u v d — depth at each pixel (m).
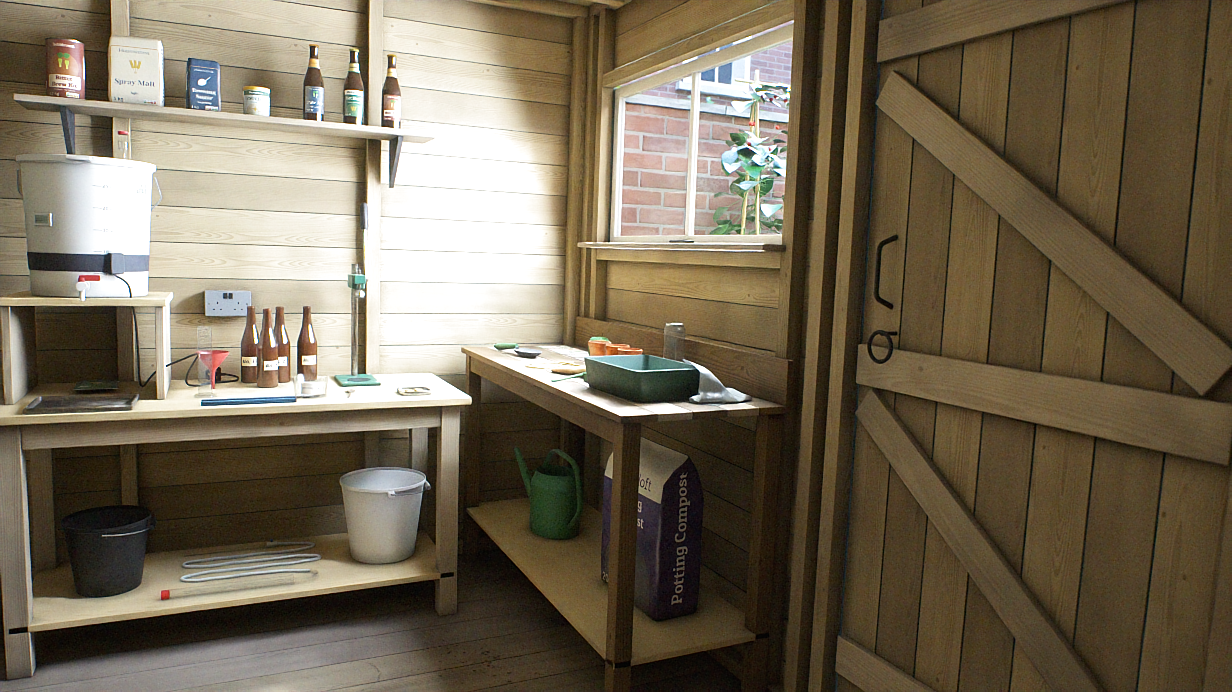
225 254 2.853
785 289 2.173
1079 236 1.455
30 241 2.306
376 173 2.998
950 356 1.745
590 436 3.323
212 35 2.760
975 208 1.682
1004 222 1.620
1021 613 1.569
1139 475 1.383
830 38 2.000
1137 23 1.374
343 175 2.994
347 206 3.012
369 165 2.984
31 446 2.186
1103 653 1.442
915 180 1.826
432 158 3.127
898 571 1.886
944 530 1.737
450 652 2.489
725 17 2.494
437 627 2.651
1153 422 1.340
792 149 2.139
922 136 1.778
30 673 2.231
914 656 1.844
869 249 1.959
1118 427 1.394
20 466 2.171
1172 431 1.313
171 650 2.423
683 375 2.157
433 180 3.138
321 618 2.679
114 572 2.417
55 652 2.376
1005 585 1.601
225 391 2.603
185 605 2.391
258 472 2.979
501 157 3.243
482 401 3.320
